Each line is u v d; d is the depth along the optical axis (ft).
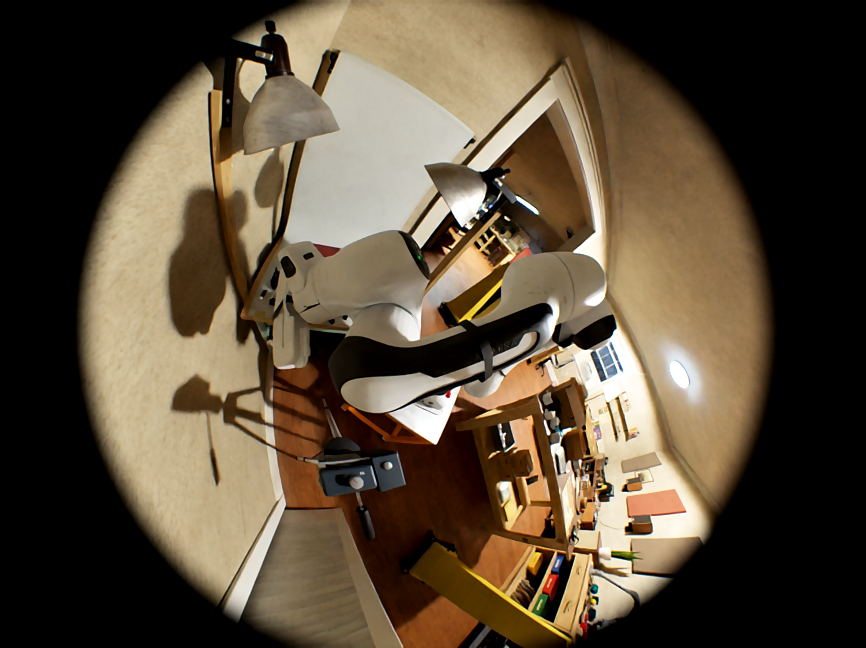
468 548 2.164
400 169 1.738
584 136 0.996
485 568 1.717
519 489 3.326
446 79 0.652
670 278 1.535
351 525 1.734
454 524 2.633
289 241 1.912
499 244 17.170
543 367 11.115
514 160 5.707
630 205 1.700
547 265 0.555
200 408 0.463
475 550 2.152
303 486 1.805
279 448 1.980
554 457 2.199
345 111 0.791
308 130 0.358
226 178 0.349
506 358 0.514
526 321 0.459
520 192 10.844
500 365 0.528
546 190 6.110
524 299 0.500
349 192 1.844
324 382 3.394
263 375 2.128
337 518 1.486
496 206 1.251
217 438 0.559
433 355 0.463
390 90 0.688
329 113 0.369
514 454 3.662
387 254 0.525
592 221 2.971
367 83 0.557
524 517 3.481
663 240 1.265
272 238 1.734
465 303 6.577
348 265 0.536
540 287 0.513
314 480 2.018
